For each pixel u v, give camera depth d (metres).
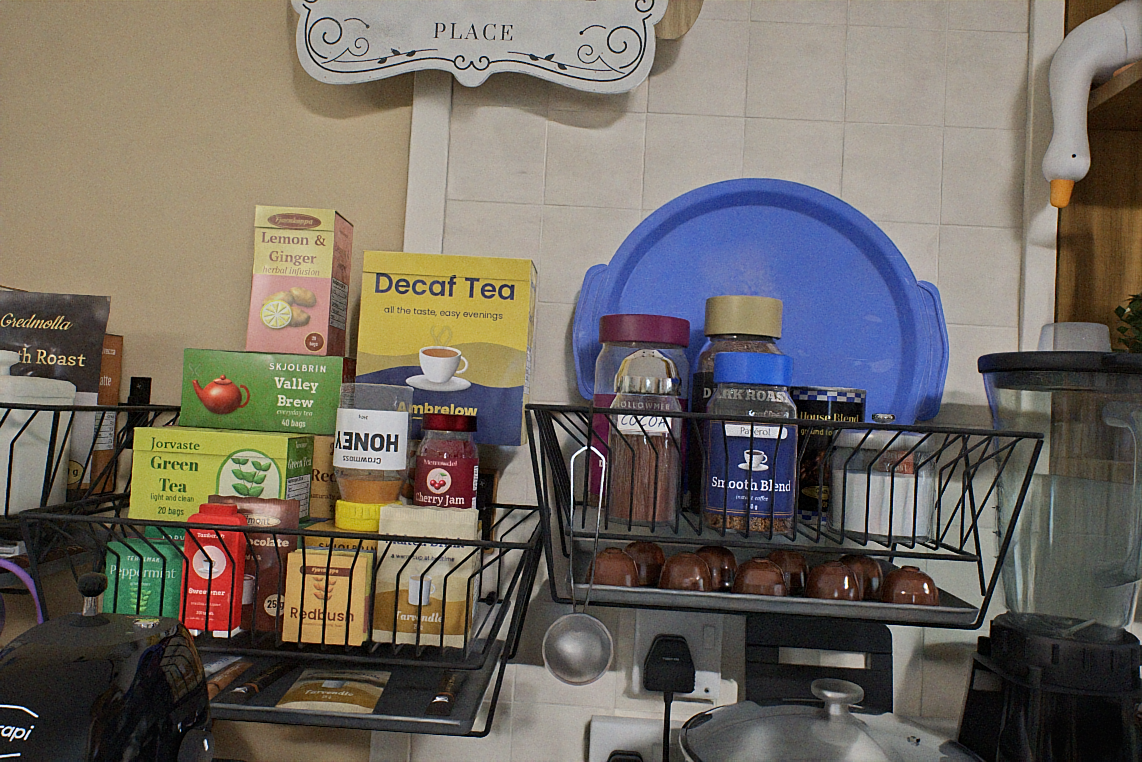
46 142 0.931
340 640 0.657
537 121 0.908
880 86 0.899
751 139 0.900
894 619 0.638
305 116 0.924
